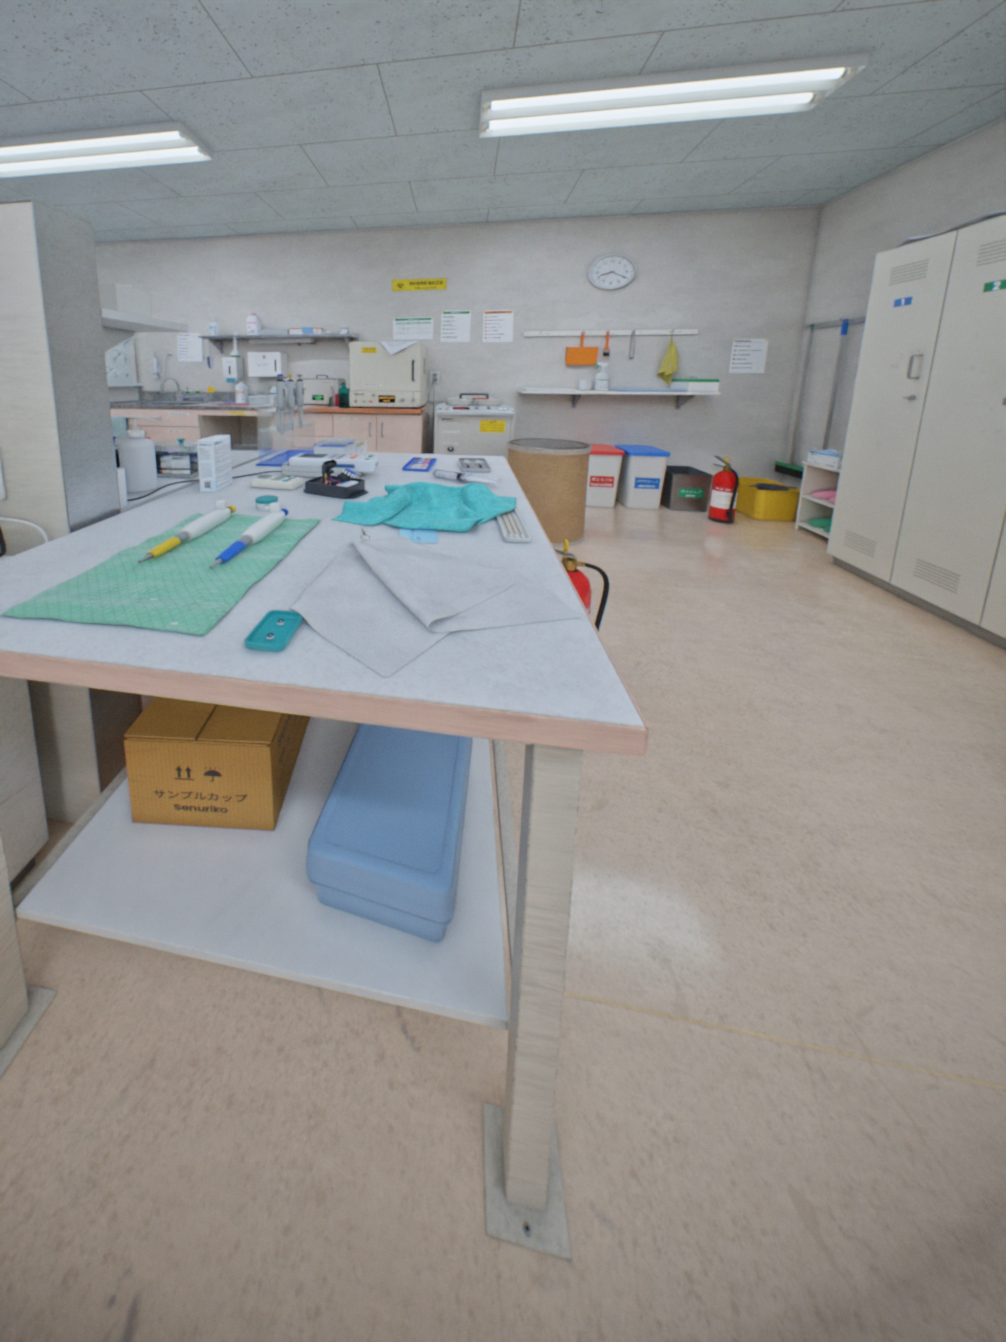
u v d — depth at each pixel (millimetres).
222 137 1954
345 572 546
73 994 593
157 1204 442
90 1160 467
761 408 2916
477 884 580
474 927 535
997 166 1803
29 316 669
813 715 1088
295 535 674
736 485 2446
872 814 841
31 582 527
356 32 1358
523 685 353
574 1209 440
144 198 2621
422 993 477
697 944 647
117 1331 383
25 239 650
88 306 736
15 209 646
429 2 1249
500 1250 419
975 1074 526
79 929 539
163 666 375
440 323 3164
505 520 755
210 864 603
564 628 433
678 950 640
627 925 669
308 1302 396
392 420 2778
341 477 920
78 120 1827
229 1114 496
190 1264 412
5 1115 495
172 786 645
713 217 2793
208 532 692
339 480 929
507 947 643
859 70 1464
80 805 808
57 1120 492
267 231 3207
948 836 800
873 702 1132
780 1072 527
